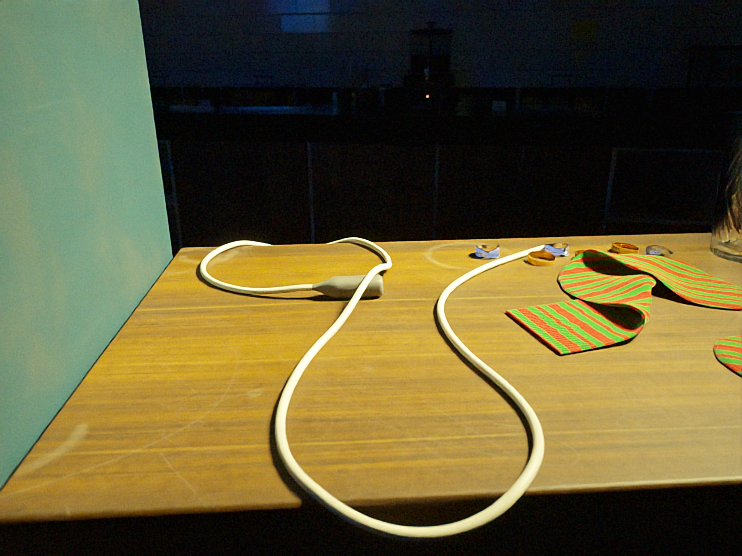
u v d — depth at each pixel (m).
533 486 0.240
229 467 0.253
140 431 0.278
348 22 3.328
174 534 0.233
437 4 3.215
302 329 0.378
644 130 2.660
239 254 0.519
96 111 0.363
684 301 0.414
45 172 0.296
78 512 0.229
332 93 3.379
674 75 3.135
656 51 3.110
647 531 0.249
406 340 0.362
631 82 3.183
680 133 2.638
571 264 0.471
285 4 3.354
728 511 0.248
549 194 2.864
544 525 0.244
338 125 2.895
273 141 2.982
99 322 0.357
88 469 0.252
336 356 0.344
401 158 2.929
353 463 0.255
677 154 3.259
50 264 0.298
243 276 0.468
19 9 0.276
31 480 0.246
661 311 0.399
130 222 0.417
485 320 0.388
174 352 0.350
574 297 0.422
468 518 0.240
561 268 0.479
